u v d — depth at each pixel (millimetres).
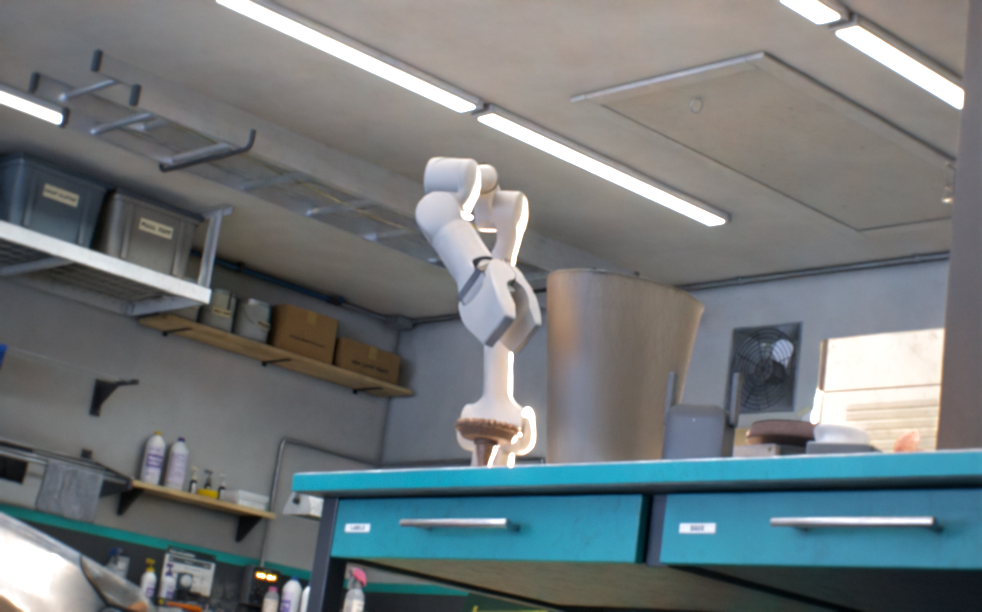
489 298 2573
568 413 2645
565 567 2641
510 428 2725
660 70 5433
